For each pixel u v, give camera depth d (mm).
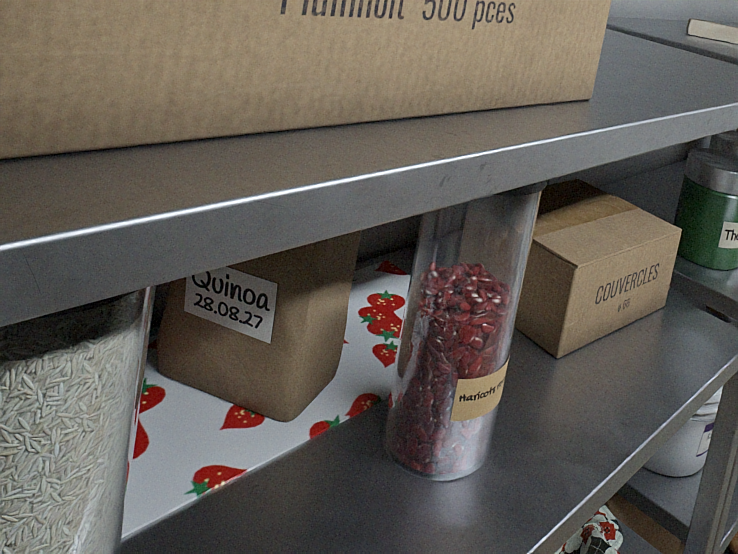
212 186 288
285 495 572
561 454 678
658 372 843
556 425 717
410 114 432
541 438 694
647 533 1263
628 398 783
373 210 341
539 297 852
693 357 890
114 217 248
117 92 299
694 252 1169
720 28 1282
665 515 1129
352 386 712
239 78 340
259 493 569
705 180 1160
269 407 644
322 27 368
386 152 367
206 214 272
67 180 269
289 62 358
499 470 643
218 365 653
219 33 327
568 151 471
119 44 295
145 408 631
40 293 231
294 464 605
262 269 625
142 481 556
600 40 574
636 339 906
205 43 323
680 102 649
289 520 550
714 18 1764
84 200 256
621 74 736
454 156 382
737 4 1862
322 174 322
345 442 640
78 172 277
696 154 1210
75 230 236
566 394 769
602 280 861
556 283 836
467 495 608
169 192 275
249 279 630
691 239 1173
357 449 635
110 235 245
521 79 506
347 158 348
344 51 382
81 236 237
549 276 843
